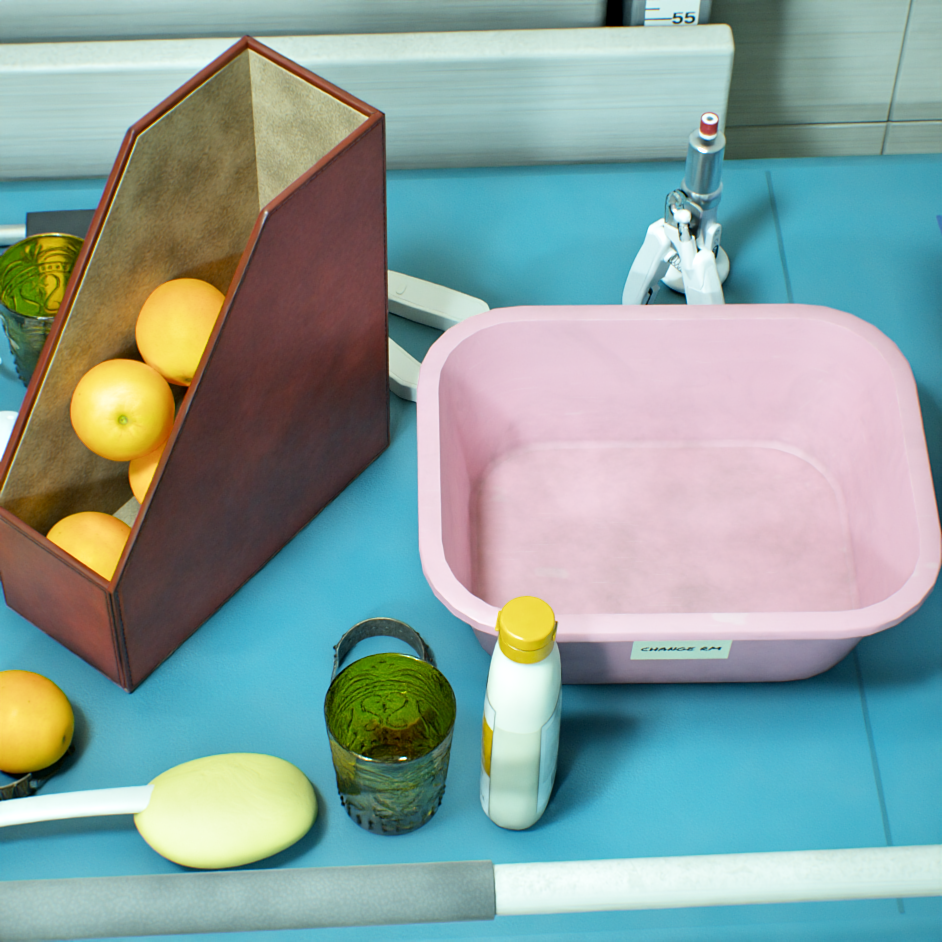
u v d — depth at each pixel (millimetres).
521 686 1509
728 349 1761
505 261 1923
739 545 1759
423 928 1580
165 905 1380
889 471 1702
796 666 1669
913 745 1667
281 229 1527
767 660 1659
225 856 1569
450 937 1576
